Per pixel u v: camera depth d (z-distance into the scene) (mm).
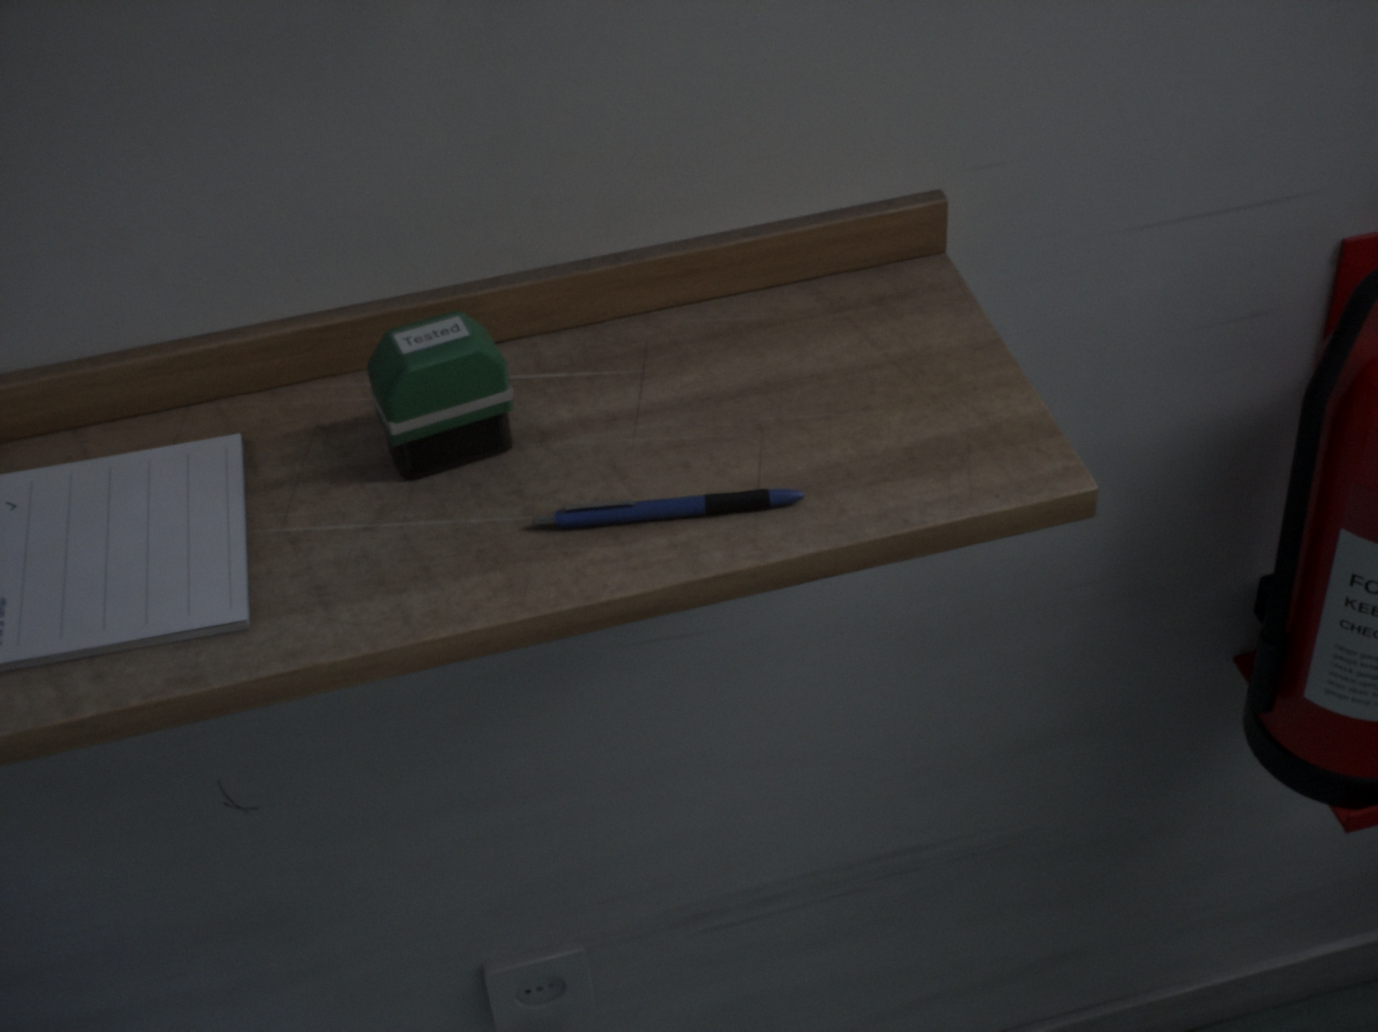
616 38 1067
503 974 1547
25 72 993
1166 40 1162
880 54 1117
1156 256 1267
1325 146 1245
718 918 1594
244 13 1003
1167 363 1330
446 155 1085
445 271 1133
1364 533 1274
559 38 1058
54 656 979
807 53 1104
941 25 1115
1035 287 1257
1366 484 1252
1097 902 1723
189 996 1484
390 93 1053
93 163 1034
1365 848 1780
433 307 1130
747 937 1621
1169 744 1603
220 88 1026
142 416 1125
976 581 1418
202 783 1345
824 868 1589
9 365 1098
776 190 1157
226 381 1125
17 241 1051
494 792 1428
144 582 1012
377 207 1095
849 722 1481
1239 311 1316
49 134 1017
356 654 976
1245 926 1811
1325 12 1179
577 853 1496
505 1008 1575
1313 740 1409
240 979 1487
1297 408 1391
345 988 1526
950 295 1170
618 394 1117
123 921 1412
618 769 1447
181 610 995
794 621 1395
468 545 1030
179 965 1458
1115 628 1492
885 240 1184
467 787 1417
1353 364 1236
